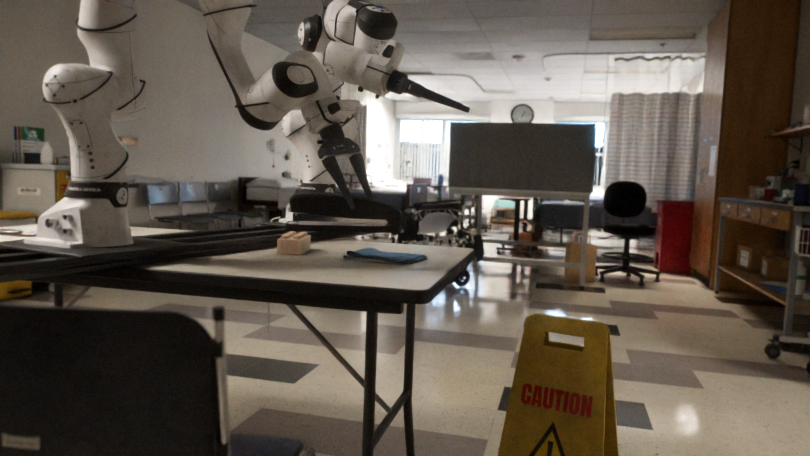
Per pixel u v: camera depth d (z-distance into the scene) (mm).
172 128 6485
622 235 6038
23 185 4449
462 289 5306
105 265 1277
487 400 2681
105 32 1307
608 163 8339
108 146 1342
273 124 1401
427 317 4208
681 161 8076
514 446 1555
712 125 5954
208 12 1317
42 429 749
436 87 12107
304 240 1638
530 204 13649
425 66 9827
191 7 6684
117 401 735
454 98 13701
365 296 1200
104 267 1275
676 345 3719
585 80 10599
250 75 1408
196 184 6908
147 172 6139
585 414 1496
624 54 8336
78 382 731
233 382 2787
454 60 9213
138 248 1343
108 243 1347
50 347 722
